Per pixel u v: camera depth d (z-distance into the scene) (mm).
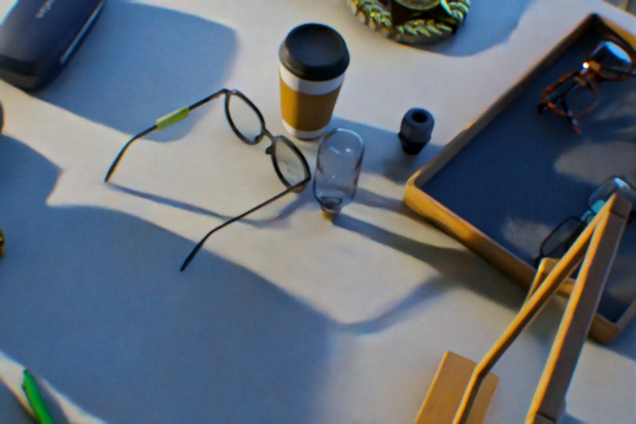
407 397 980
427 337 1018
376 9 1237
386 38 1241
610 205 736
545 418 639
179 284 1025
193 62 1190
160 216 1068
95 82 1160
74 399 947
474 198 1109
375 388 982
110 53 1186
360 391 979
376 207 1100
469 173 1127
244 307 1018
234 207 1083
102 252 1037
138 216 1065
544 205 1113
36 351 970
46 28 1134
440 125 1172
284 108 1115
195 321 1004
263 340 999
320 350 999
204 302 1017
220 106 1157
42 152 1099
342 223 1085
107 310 1001
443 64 1226
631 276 1072
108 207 1068
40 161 1092
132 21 1218
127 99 1151
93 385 956
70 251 1034
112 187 1082
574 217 1082
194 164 1109
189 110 1099
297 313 1020
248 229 1069
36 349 971
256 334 1002
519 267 1045
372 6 1238
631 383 1011
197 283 1028
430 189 1110
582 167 1147
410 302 1039
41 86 1139
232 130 1136
